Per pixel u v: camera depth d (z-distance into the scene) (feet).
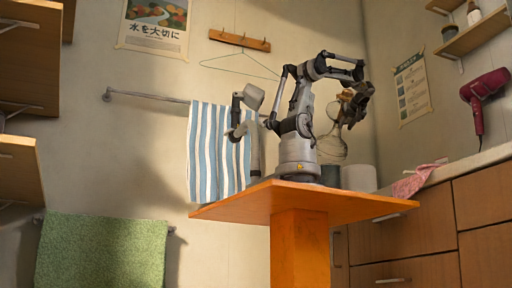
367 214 3.576
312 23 7.488
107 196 5.329
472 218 3.210
